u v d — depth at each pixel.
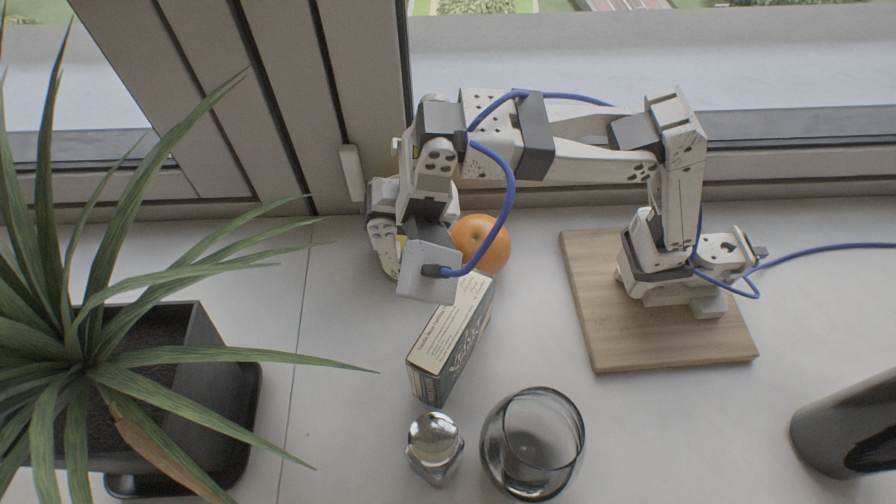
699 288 0.499
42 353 0.274
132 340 0.366
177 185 0.541
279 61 0.414
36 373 0.290
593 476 0.436
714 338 0.492
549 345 0.503
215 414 0.237
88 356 0.316
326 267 0.554
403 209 0.320
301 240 0.575
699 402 0.472
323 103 0.454
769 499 0.426
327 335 0.509
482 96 0.307
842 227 0.585
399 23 0.400
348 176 0.516
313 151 0.505
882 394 0.356
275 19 0.383
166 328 0.372
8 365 0.280
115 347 0.363
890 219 0.591
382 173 0.539
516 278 0.547
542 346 0.503
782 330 0.513
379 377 0.485
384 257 0.410
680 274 0.434
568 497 0.427
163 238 0.576
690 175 0.326
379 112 0.467
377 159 0.520
